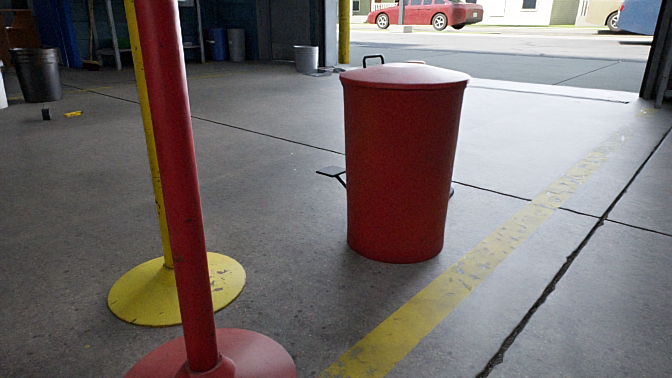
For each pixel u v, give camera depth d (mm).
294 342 878
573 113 2919
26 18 5785
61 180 1739
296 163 1938
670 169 1860
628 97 3485
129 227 1354
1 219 1407
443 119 1027
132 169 1863
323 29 5376
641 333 902
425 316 953
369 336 894
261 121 2703
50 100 3315
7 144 2224
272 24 6160
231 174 1804
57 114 2897
